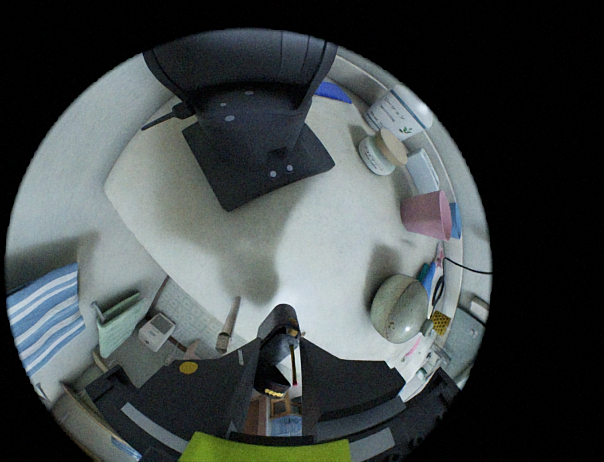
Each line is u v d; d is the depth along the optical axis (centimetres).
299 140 10.2
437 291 13.3
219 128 5.9
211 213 14.7
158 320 102.6
